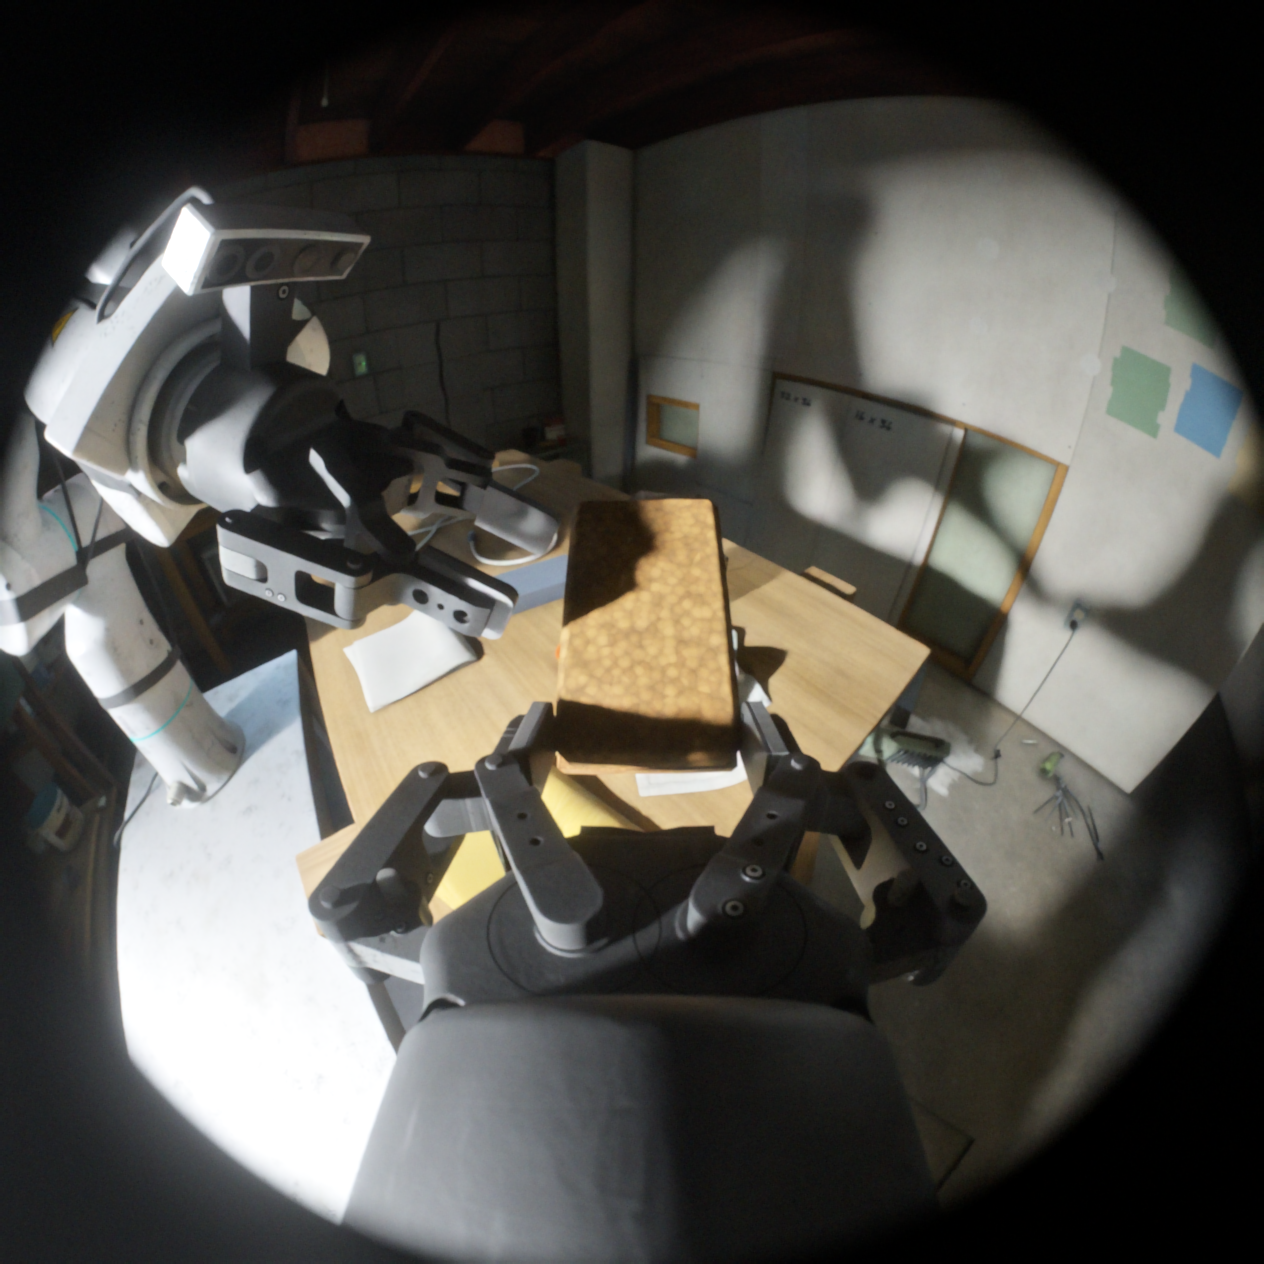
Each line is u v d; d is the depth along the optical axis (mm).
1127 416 678
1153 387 566
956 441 1188
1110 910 690
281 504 122
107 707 269
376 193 1111
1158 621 790
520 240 1669
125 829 316
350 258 123
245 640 1692
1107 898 723
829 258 1179
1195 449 523
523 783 109
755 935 65
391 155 1032
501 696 449
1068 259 580
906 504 1410
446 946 62
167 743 340
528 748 126
